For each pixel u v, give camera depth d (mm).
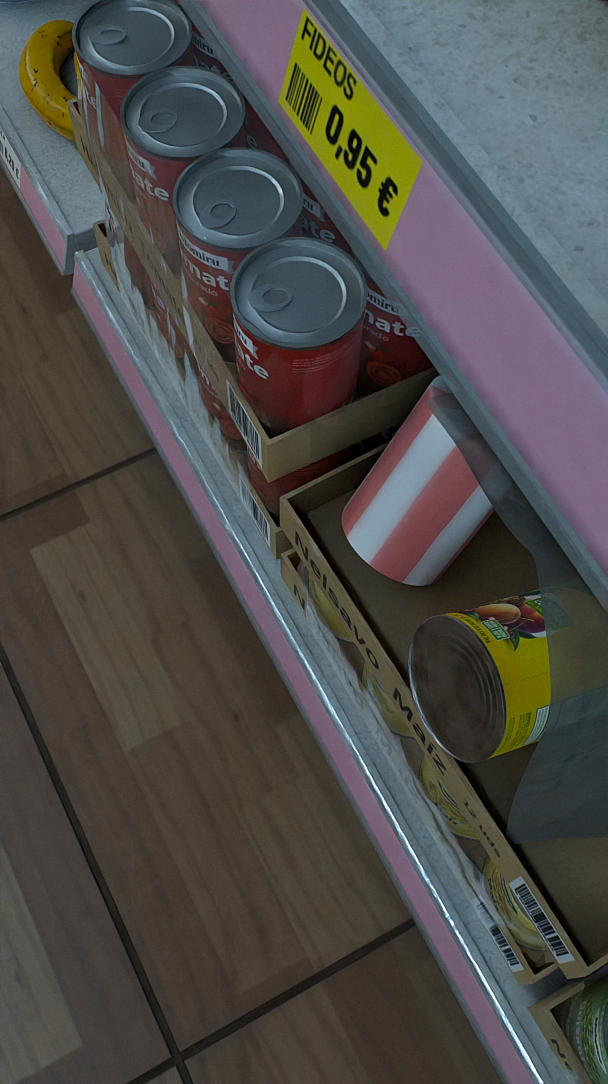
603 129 240
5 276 1017
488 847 562
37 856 788
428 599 627
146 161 607
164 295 683
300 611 723
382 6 257
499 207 227
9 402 957
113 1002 746
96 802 805
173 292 652
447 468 547
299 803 806
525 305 228
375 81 250
